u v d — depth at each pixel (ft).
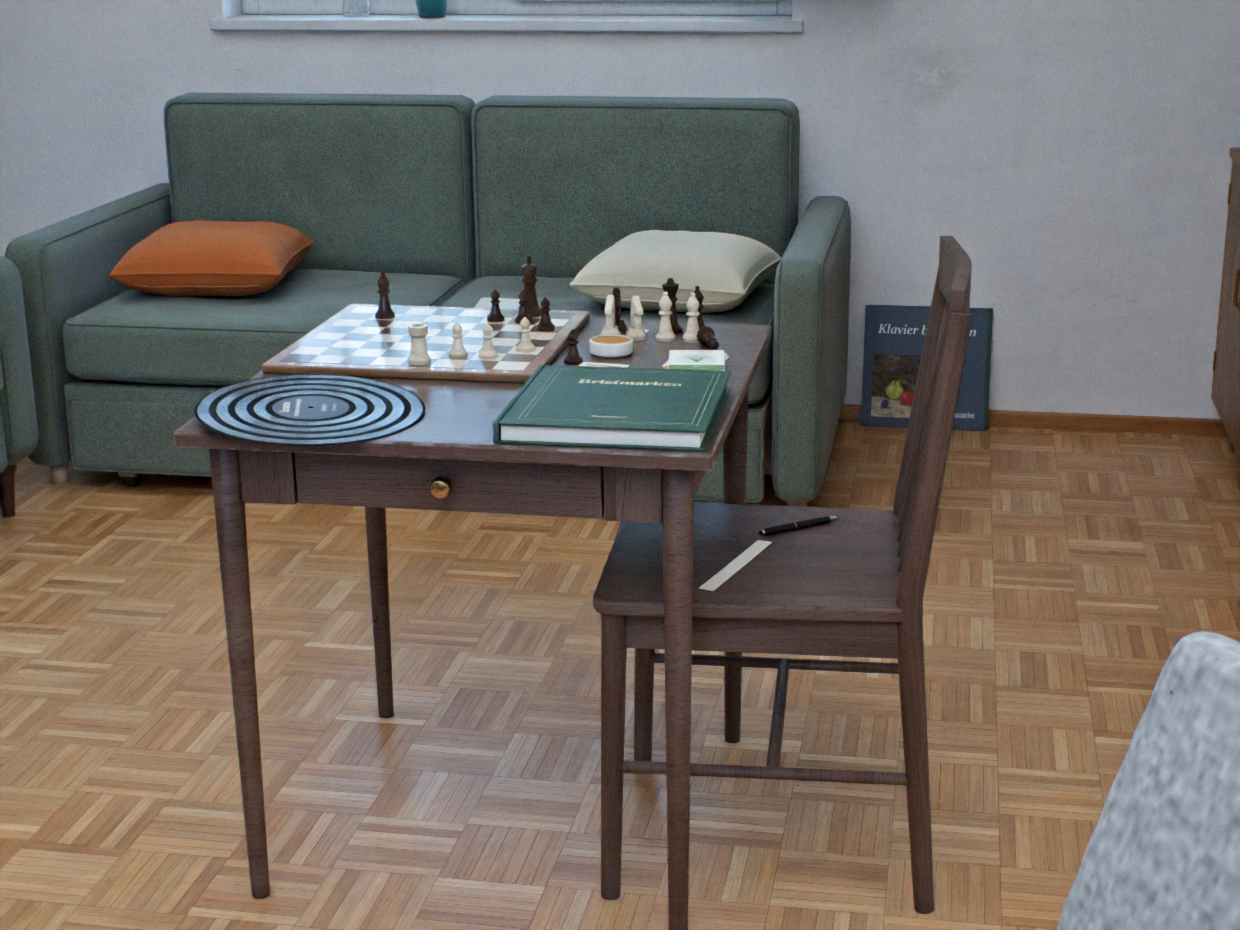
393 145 15.191
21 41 16.366
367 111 15.176
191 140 15.495
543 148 14.986
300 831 9.188
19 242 13.836
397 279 15.072
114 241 14.886
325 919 8.406
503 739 10.153
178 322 13.793
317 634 11.589
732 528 8.956
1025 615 11.774
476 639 11.491
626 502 7.672
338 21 15.704
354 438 7.627
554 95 15.667
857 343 15.853
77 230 14.352
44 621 11.830
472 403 8.157
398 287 14.757
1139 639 11.386
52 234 14.051
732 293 13.309
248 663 8.210
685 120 14.734
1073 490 14.147
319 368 8.626
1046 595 12.096
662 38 15.361
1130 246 15.197
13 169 16.752
